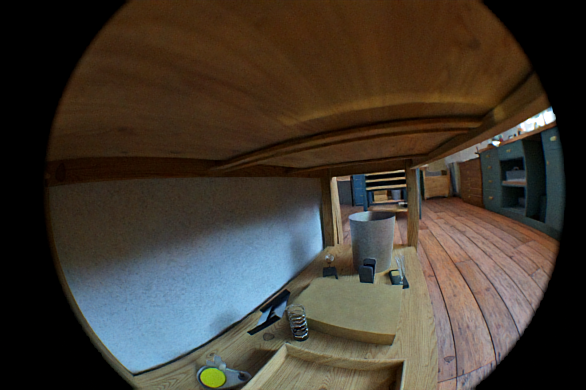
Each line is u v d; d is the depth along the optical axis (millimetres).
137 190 209
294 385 147
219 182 408
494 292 248
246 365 195
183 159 273
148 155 157
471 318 232
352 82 92
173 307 224
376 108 132
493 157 1035
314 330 324
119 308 99
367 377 143
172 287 241
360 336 257
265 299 504
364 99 116
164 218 262
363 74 82
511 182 712
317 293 440
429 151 354
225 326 332
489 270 402
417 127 152
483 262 497
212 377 127
